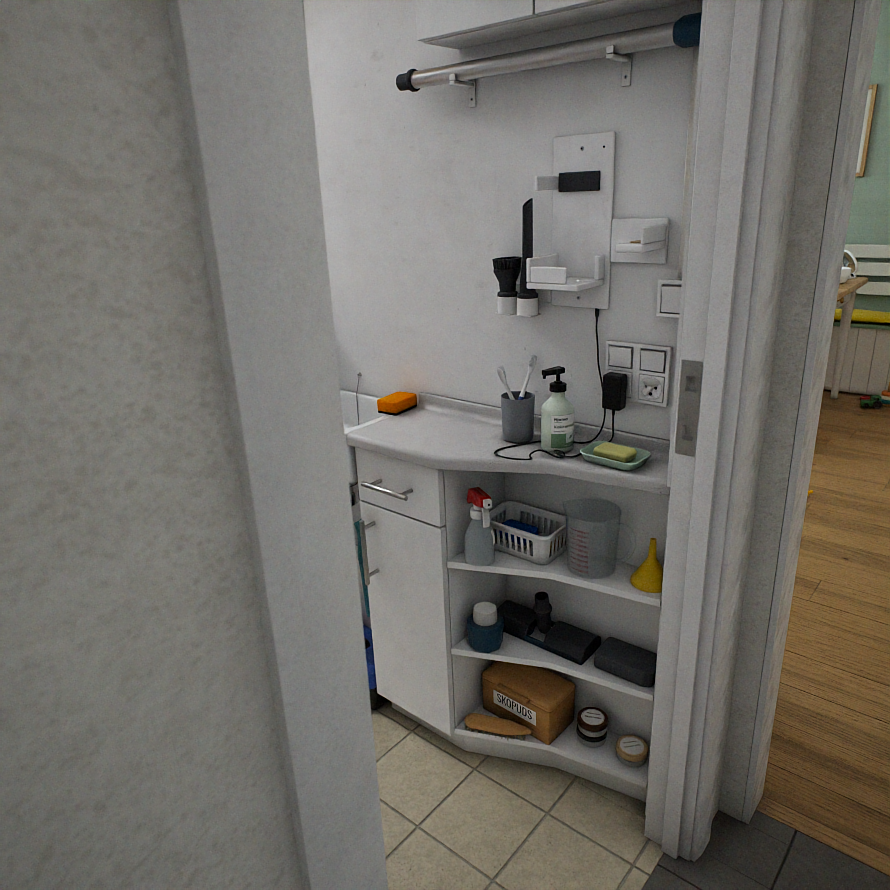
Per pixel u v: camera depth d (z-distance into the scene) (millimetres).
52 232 306
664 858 1457
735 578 1243
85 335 325
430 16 1287
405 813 1590
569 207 1346
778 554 1306
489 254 1508
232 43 338
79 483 336
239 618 426
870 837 1482
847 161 1082
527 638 1626
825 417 4034
